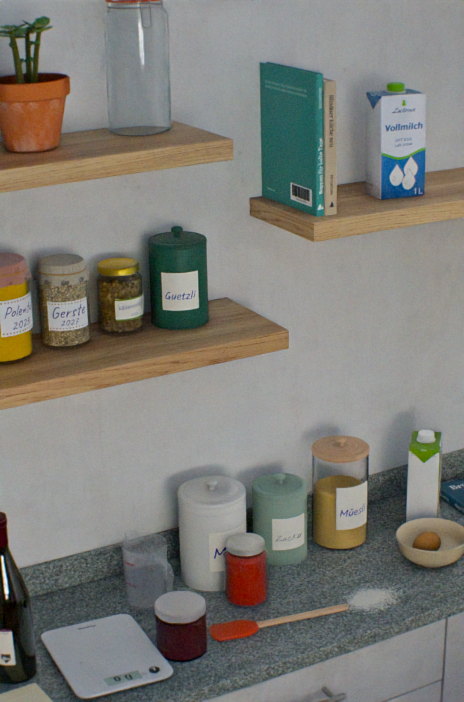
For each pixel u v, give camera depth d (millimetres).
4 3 2087
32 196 2212
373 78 2476
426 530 2568
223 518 2386
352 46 2432
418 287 2674
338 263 2559
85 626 2290
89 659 2191
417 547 2510
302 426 2631
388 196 2382
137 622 2335
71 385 2099
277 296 2512
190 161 2087
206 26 2276
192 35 2268
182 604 2215
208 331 2276
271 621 2319
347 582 2453
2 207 2191
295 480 2525
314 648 2243
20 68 2030
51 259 2199
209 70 2304
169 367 2178
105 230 2297
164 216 2346
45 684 2151
